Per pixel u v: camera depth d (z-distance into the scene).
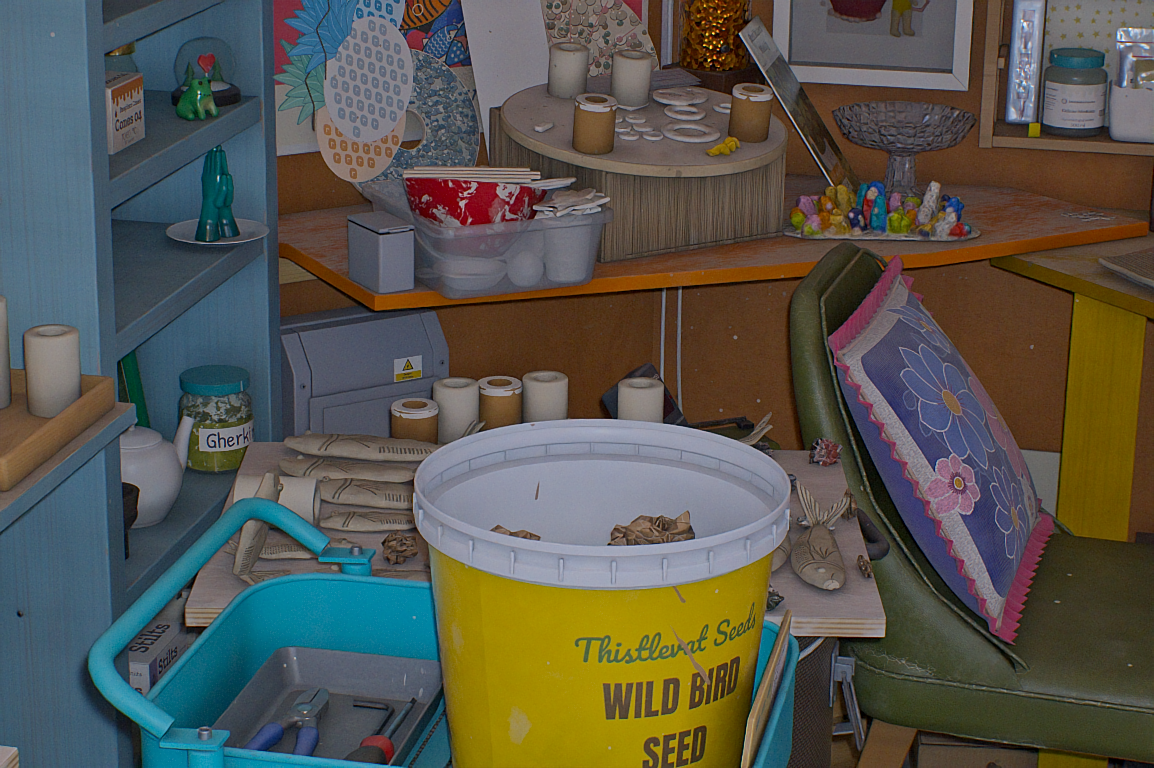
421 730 1.957
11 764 1.651
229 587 2.233
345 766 1.738
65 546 2.586
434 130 3.223
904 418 2.647
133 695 1.742
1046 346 3.447
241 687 2.039
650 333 3.561
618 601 1.704
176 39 2.942
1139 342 3.043
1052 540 2.979
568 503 1.943
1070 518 3.126
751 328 3.530
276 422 3.082
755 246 3.069
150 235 2.951
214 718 1.979
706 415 3.582
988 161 3.390
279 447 2.595
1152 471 3.466
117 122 2.633
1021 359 3.460
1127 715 2.606
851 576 2.280
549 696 1.739
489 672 1.758
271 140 2.980
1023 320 3.443
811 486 2.506
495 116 3.135
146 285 2.743
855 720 2.445
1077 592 2.819
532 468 1.928
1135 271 2.981
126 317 2.624
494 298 2.881
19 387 2.348
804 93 3.346
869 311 2.802
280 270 3.168
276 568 2.278
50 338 2.261
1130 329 3.041
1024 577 2.825
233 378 2.985
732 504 1.894
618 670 1.725
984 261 3.431
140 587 2.686
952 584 2.672
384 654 2.079
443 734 1.978
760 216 3.092
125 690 1.741
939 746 3.297
